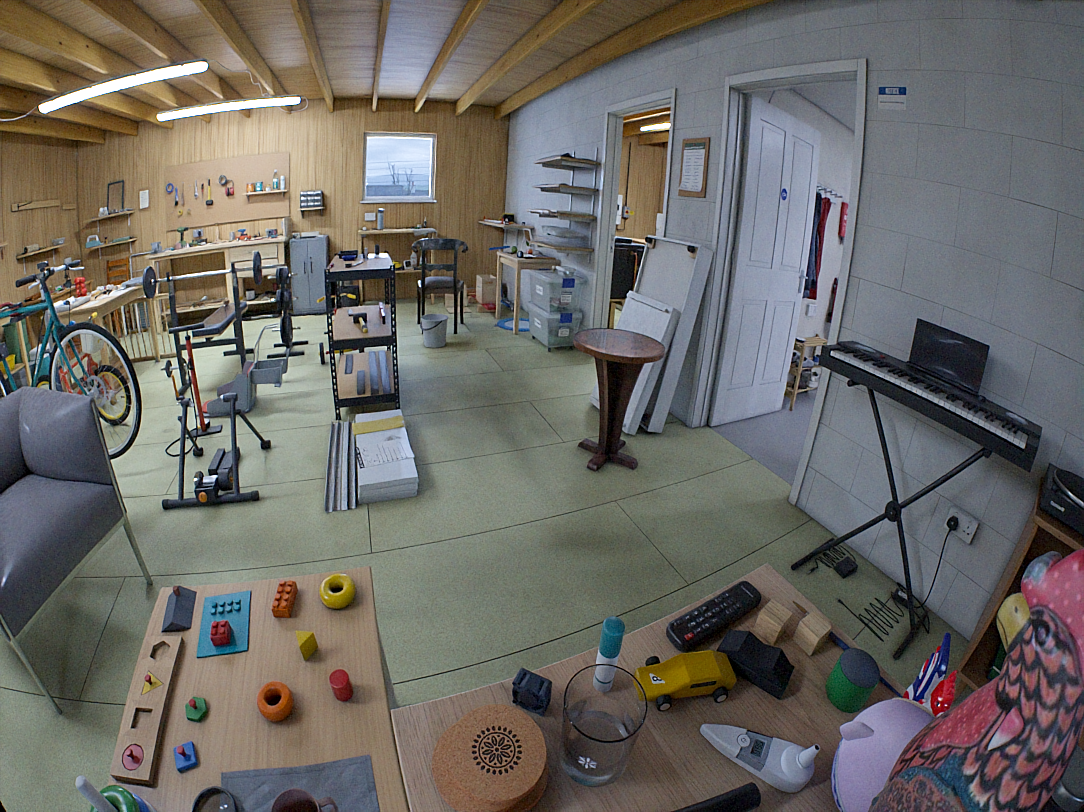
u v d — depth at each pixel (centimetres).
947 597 127.2
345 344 249.3
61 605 85.6
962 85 102.4
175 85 280.6
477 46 329.4
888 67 132.0
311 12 224.4
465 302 567.7
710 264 260.4
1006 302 103.8
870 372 136.8
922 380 123.5
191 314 460.9
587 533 188.6
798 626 49.6
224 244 410.0
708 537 188.8
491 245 630.8
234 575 134.7
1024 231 92.2
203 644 59.8
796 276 291.5
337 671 61.1
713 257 257.2
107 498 96.8
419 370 350.9
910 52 119.8
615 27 273.4
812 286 319.3
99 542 91.0
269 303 512.2
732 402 297.6
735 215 253.4
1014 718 8.8
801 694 42.3
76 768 45.3
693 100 254.4
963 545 122.6
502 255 484.1
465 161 574.4
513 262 460.0
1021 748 7.8
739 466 248.5
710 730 38.3
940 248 128.6
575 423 286.8
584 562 171.8
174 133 378.1
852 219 166.4
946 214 123.4
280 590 75.0
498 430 269.5
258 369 253.0
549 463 239.7
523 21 275.4
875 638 127.6
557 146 446.9
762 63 198.0
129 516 142.1
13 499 64.5
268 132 442.9
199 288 457.6
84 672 71.4
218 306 434.2
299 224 501.0
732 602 55.1
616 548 180.6
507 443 255.9
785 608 51.7
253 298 464.4
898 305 151.1
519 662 126.7
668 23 231.1
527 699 41.3
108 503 96.9
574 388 341.7
